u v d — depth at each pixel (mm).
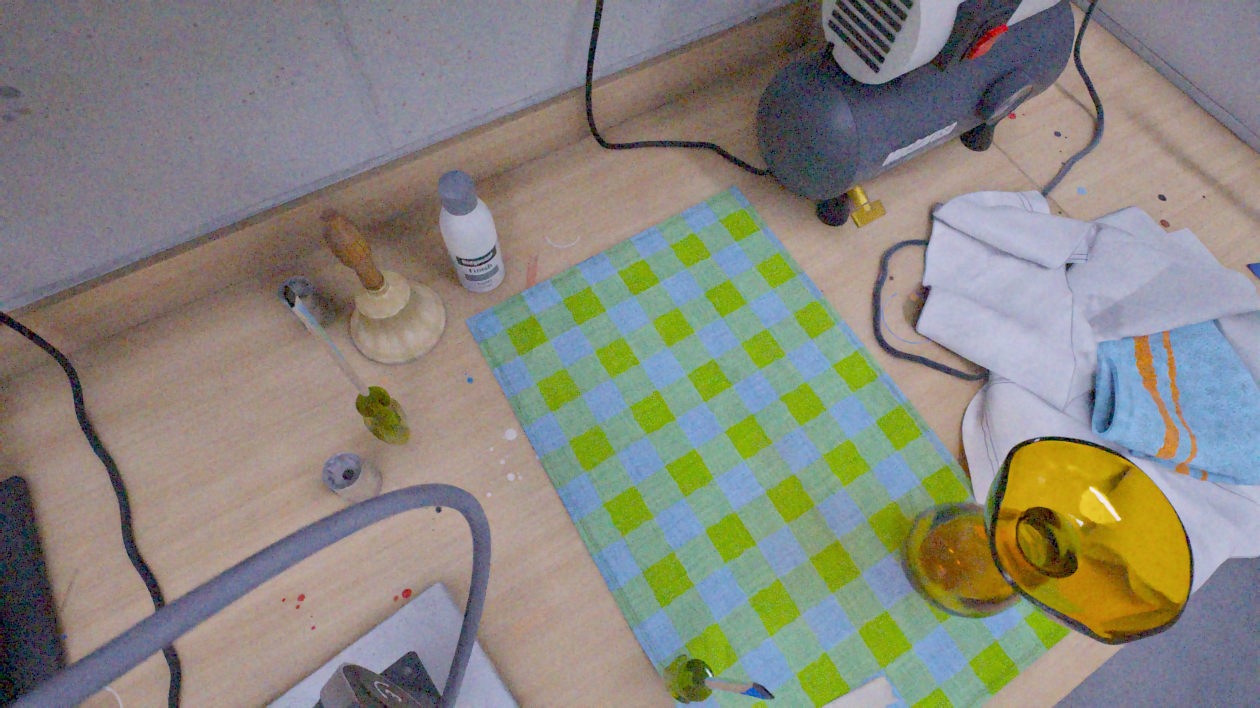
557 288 578
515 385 537
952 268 605
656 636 461
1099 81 726
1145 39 733
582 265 589
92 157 424
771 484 512
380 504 164
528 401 531
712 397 541
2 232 433
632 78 618
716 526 496
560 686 446
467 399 531
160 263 505
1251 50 657
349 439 513
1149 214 648
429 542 482
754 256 602
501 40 519
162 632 119
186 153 456
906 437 534
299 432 513
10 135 388
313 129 495
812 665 458
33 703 104
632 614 466
